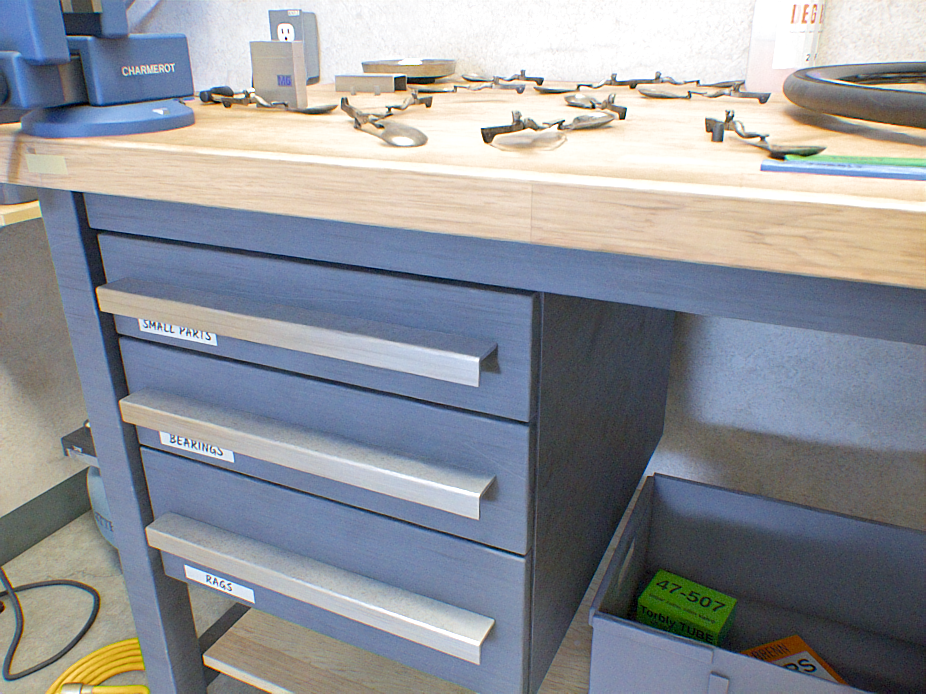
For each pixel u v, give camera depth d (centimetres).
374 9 130.9
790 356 121.2
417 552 71.6
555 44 119.9
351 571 76.6
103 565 152.3
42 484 157.9
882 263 40.9
